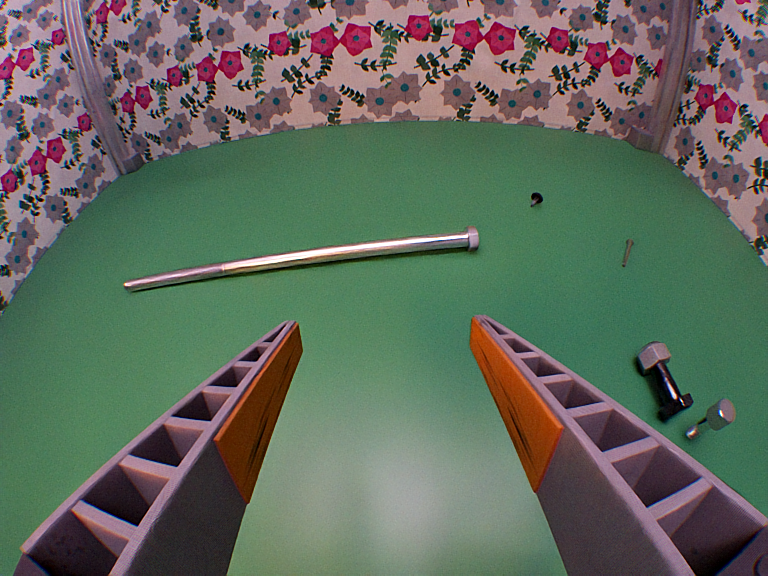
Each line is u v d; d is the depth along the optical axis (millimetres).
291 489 145
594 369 181
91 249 332
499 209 307
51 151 333
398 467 153
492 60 417
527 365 77
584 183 347
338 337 213
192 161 497
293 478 149
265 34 388
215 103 479
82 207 451
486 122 504
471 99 475
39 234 343
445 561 117
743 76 183
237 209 342
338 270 257
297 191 356
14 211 271
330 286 246
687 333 188
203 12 337
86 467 136
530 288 232
